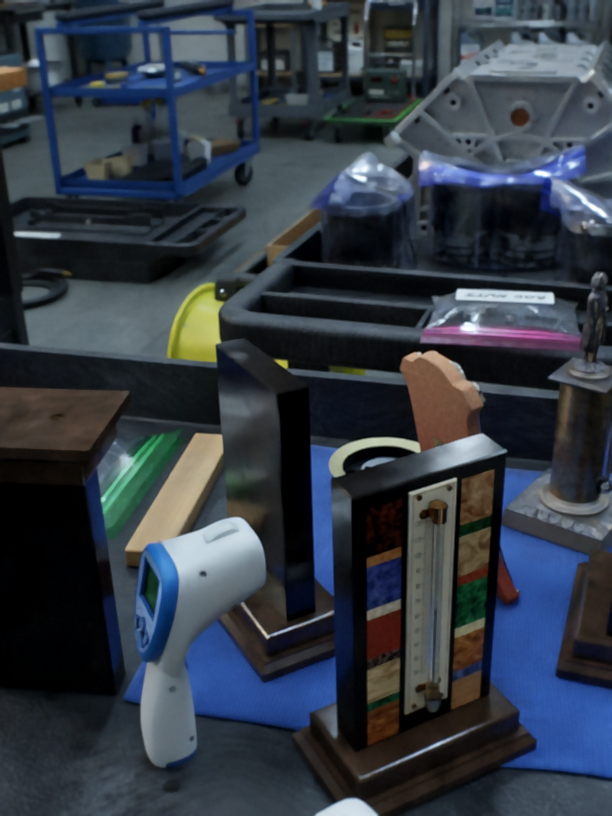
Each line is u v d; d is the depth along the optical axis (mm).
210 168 4767
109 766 568
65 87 4417
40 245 3941
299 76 9036
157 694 545
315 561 750
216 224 4133
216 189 5373
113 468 896
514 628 671
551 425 868
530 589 710
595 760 559
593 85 1394
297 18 6085
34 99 8483
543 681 622
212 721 599
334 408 922
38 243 3939
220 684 626
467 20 8167
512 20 7930
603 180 1432
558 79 1392
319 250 1398
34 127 7494
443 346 995
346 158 6062
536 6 7995
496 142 1457
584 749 567
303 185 5406
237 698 614
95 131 7239
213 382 948
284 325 1048
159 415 981
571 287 1134
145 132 5234
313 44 6343
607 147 1424
